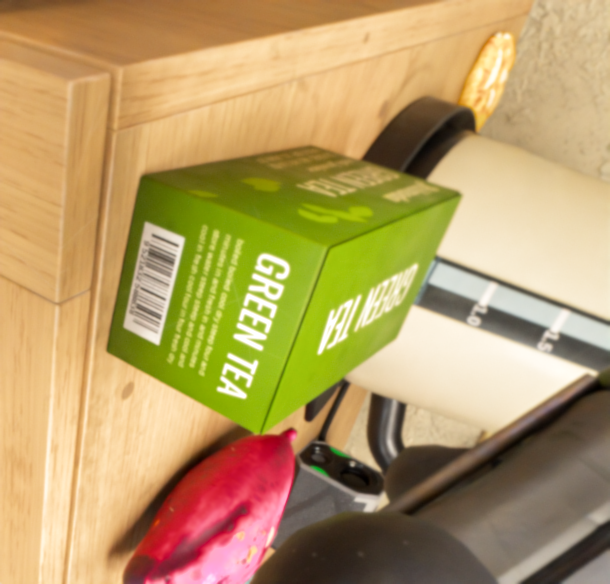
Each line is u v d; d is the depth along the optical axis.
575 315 0.338
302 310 0.217
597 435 0.058
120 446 0.329
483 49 0.434
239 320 0.232
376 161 0.371
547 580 0.052
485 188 0.361
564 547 0.053
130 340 0.265
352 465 0.583
